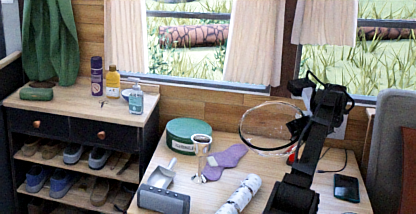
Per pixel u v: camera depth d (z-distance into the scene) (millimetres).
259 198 1540
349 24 1634
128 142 1877
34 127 2070
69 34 2142
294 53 1772
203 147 1592
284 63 1800
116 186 2224
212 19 1915
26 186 2217
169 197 1463
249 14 1759
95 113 1907
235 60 1841
